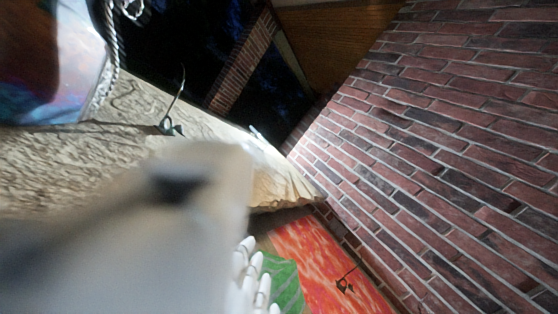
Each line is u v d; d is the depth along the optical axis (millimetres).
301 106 11479
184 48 4411
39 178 127
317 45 2114
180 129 314
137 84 437
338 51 1930
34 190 119
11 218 101
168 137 311
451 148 637
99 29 3956
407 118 758
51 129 167
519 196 511
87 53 162
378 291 637
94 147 183
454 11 746
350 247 771
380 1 1132
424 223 633
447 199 609
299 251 500
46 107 155
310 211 913
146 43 4632
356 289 537
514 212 511
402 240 659
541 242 469
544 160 500
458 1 745
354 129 904
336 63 2170
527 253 478
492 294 498
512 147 545
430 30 786
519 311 464
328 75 2611
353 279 580
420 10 843
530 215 491
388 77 857
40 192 120
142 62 4363
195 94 5934
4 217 99
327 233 797
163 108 417
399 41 869
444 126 667
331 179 912
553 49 542
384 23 1264
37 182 124
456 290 544
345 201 836
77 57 156
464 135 624
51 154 147
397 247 663
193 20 4260
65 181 137
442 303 553
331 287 456
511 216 513
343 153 907
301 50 2512
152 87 500
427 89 735
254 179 426
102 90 204
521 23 605
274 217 577
